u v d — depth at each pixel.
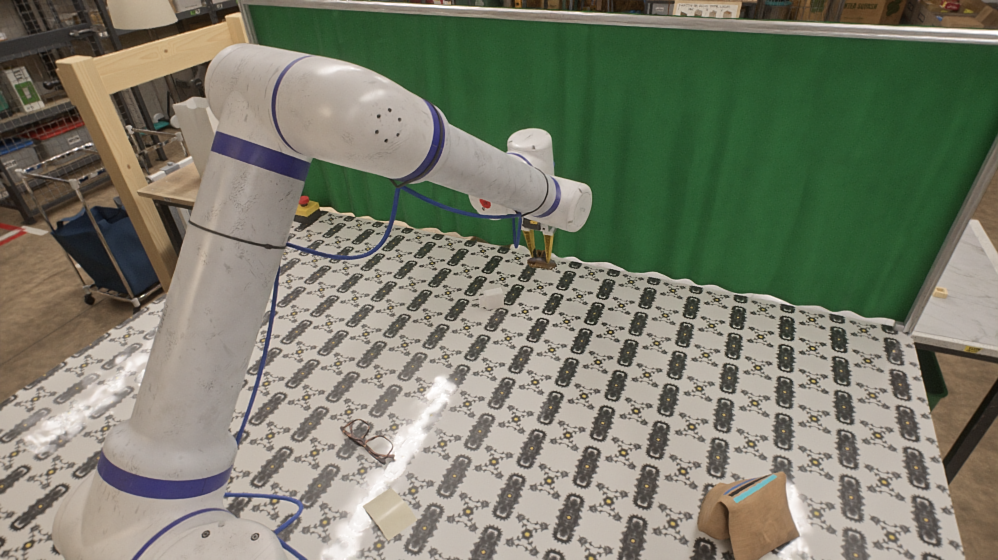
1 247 3.598
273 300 0.813
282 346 1.411
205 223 0.686
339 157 0.650
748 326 1.423
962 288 1.670
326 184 1.950
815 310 1.467
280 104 0.642
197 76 5.470
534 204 1.025
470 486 1.070
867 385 1.250
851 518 0.997
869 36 1.094
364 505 1.043
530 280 1.612
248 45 0.720
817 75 1.200
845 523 0.990
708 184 1.415
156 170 4.517
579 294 1.551
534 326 1.446
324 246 1.796
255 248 0.704
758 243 1.441
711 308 1.485
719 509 0.929
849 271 1.387
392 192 1.857
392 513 1.015
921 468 1.076
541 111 1.480
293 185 0.722
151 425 0.700
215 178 0.684
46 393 1.303
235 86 0.682
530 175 0.978
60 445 1.180
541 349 1.375
